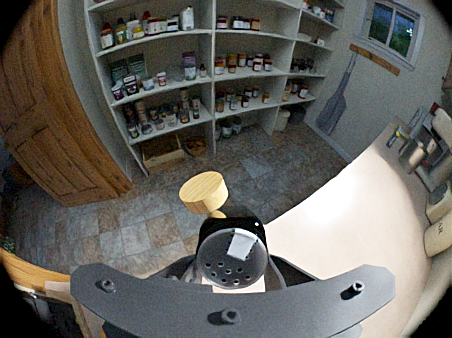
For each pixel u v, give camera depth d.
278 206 1.215
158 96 1.142
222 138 1.737
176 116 1.195
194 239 0.994
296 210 0.281
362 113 1.242
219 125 1.727
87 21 0.303
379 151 0.434
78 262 0.619
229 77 1.024
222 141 1.704
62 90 0.407
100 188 0.954
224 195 0.142
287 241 0.238
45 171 0.563
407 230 0.207
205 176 0.159
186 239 0.987
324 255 0.214
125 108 0.967
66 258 0.581
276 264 0.083
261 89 1.615
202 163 1.478
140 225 1.005
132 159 1.424
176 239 0.978
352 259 0.198
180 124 1.161
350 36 0.952
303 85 1.538
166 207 1.143
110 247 0.821
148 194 1.201
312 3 0.932
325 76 1.476
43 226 0.645
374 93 1.023
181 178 1.345
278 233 0.249
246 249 0.068
